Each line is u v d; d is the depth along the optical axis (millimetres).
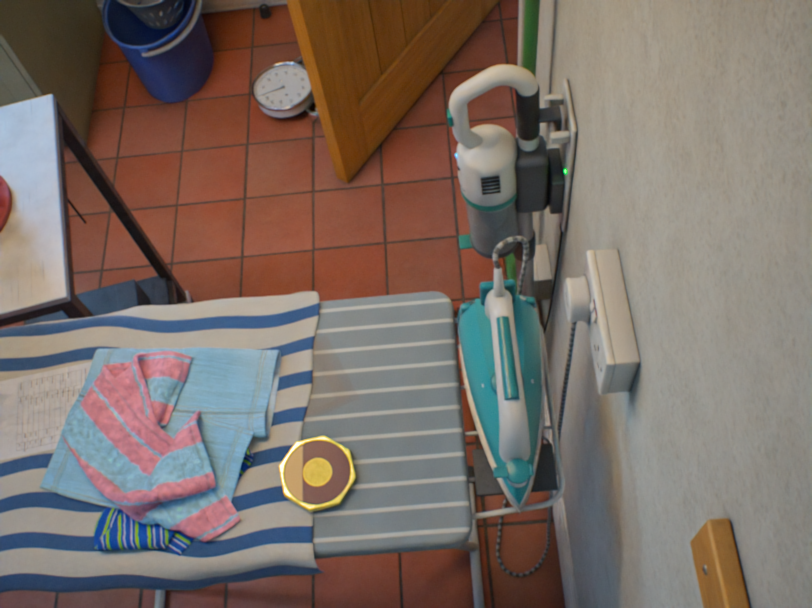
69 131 1647
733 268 579
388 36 2300
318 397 1217
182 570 1120
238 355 1240
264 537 1128
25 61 2310
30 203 1473
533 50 1370
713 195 608
